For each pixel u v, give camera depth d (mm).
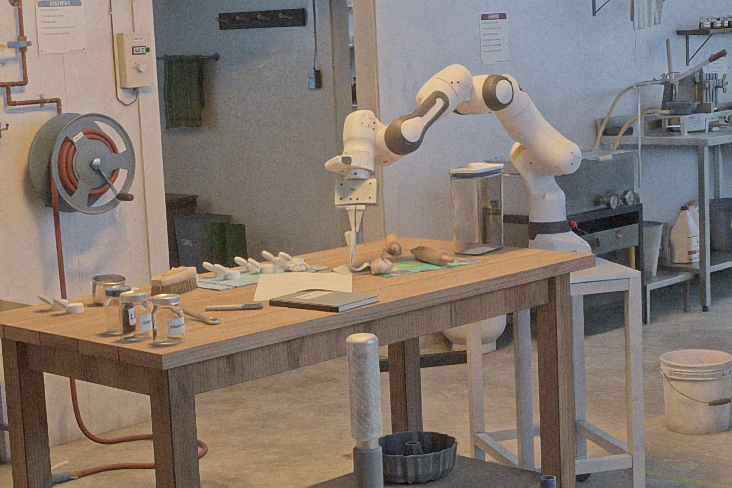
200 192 9593
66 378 5770
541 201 4569
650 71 8358
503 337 7327
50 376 5718
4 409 5585
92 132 5518
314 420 5945
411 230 7077
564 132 7849
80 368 3500
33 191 5608
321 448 5546
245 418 6025
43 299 3699
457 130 7257
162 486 3297
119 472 5359
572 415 4262
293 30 8795
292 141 8930
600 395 6127
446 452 4314
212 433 5823
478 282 3856
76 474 5293
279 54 8906
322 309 3543
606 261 4677
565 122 7849
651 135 7875
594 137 8035
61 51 5648
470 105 4380
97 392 5876
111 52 5812
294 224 9016
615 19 8095
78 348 3365
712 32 8389
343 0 8605
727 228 8176
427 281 3885
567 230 4597
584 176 7074
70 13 5664
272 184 9105
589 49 7951
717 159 8759
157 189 5998
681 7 8529
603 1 8008
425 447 4505
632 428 4529
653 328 7373
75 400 5621
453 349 7045
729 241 8187
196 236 9167
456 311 3915
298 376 6708
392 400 4670
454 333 6952
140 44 5844
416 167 7072
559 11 7749
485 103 4338
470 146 7332
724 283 8488
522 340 4400
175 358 3178
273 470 5298
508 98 4341
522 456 4447
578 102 7916
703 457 5214
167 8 9574
